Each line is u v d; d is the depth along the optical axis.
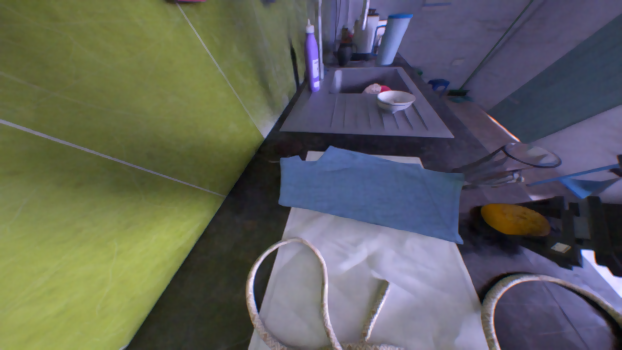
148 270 0.167
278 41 0.403
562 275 0.180
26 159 0.093
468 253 0.200
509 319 0.158
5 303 0.092
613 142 0.942
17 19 0.085
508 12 1.460
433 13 1.523
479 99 1.897
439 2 1.418
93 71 0.113
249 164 0.334
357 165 0.313
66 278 0.113
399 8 1.516
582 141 1.061
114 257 0.138
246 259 0.207
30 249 0.098
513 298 0.168
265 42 0.341
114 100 0.126
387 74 0.779
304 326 0.160
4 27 0.082
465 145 0.345
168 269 0.189
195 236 0.223
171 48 0.161
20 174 0.092
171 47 0.161
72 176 0.110
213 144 0.233
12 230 0.092
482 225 0.223
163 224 0.177
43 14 0.092
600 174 0.972
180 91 0.176
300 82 0.656
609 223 0.147
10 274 0.093
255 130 0.348
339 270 0.193
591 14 1.095
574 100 1.106
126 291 0.150
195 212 0.217
